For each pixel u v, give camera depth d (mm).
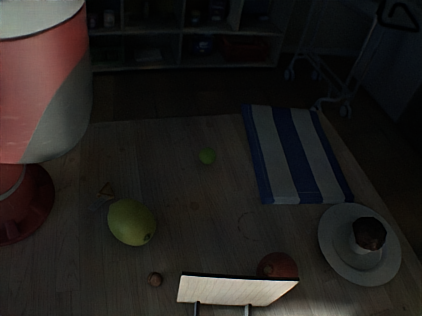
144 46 2681
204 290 413
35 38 202
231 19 2461
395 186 2004
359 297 516
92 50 2275
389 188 1983
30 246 503
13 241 494
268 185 666
